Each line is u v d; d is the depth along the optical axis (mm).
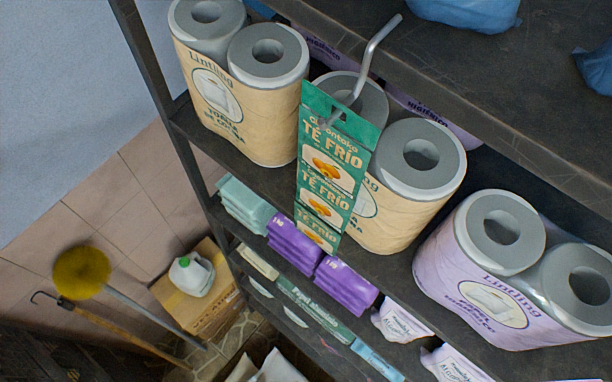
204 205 1148
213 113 693
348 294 979
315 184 461
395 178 481
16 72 860
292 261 1094
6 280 1208
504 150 286
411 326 905
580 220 705
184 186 1709
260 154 698
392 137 503
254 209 1017
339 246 681
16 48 831
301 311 1495
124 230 1548
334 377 2241
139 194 1483
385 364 1388
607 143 265
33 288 1329
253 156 716
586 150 262
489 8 278
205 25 574
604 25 306
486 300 534
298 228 614
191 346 2672
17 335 1311
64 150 1088
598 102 278
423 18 300
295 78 546
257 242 1146
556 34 302
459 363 877
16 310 1329
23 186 1054
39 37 854
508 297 493
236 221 1170
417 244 684
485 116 276
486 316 565
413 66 288
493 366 610
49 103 966
